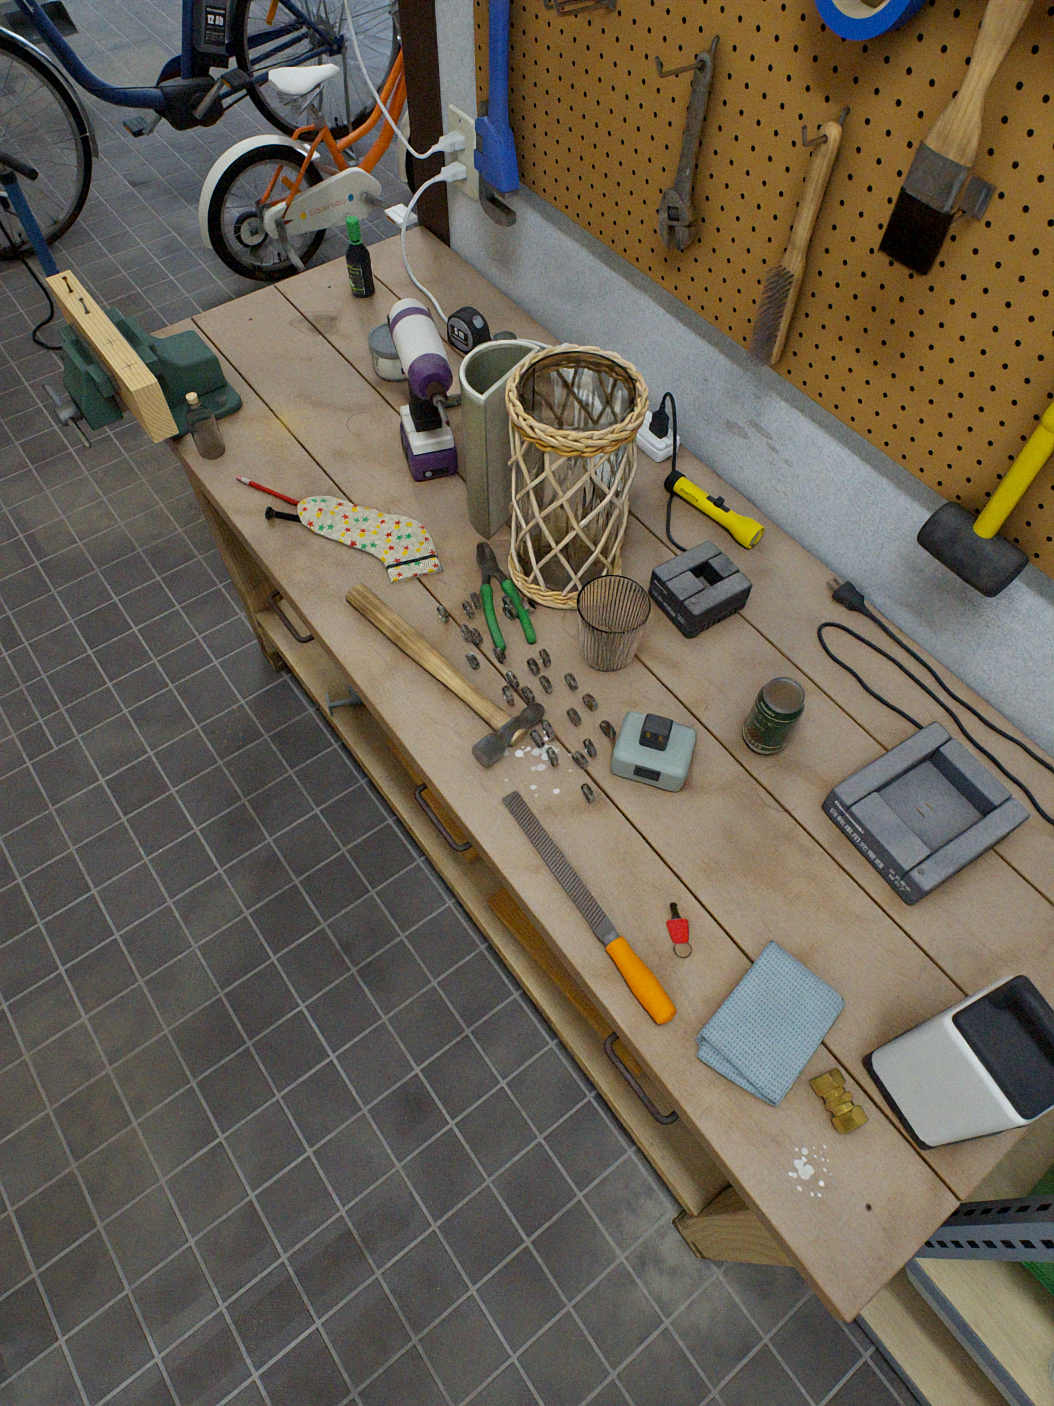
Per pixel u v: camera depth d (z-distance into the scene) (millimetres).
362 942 1795
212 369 1327
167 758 2007
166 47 3780
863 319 942
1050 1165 1132
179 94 2894
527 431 929
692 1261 1517
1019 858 992
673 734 1012
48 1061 1670
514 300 1517
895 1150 837
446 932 1808
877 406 986
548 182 1247
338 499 1253
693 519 1251
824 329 990
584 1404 1415
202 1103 1637
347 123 3242
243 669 2135
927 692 1102
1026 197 748
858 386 993
